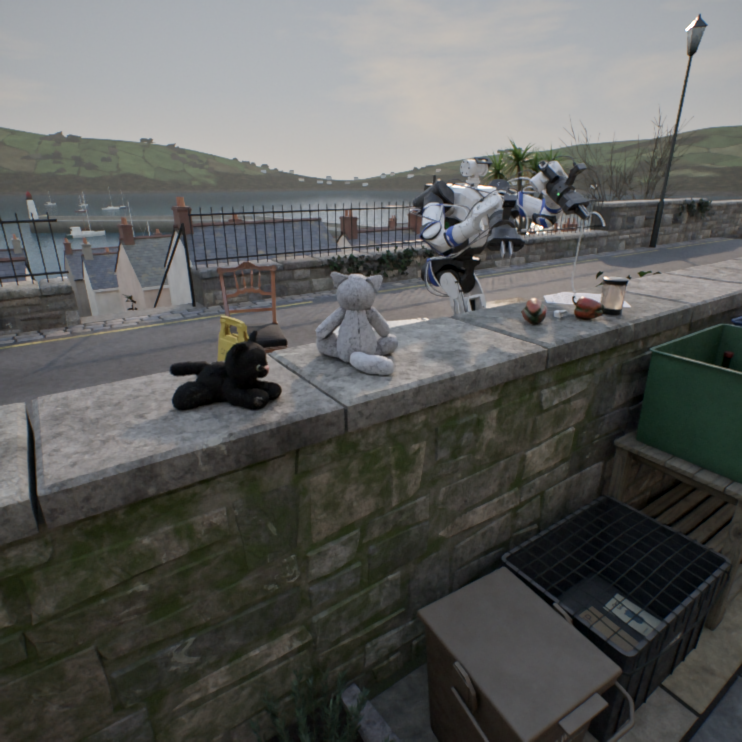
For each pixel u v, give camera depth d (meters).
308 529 1.086
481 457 1.376
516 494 1.524
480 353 1.305
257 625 1.077
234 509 0.955
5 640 0.779
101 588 0.842
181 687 1.016
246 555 1.003
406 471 1.212
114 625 0.884
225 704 1.095
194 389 0.973
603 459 1.822
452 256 2.280
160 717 1.008
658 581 1.615
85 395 1.053
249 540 0.998
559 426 1.563
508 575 1.296
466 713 1.019
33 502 0.767
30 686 0.827
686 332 1.892
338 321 1.217
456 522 1.400
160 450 0.835
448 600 1.219
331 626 1.217
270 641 1.122
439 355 1.286
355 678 1.347
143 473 0.810
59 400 1.030
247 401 0.976
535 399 1.432
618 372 1.686
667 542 1.564
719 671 1.459
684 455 1.596
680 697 1.389
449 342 1.392
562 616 1.181
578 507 1.811
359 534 1.182
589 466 1.774
